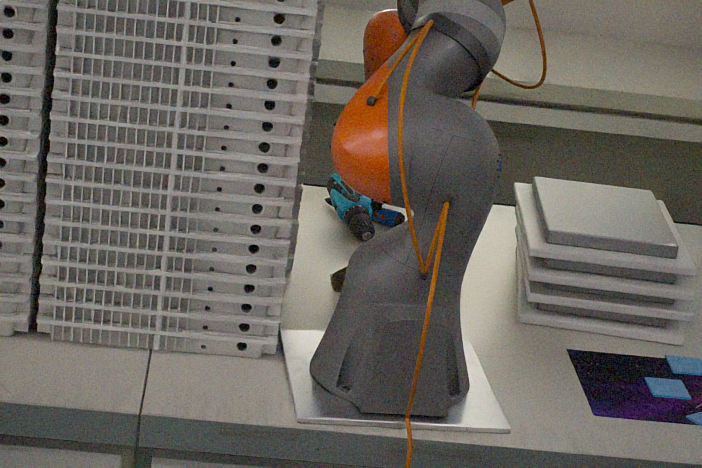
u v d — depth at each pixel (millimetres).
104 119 2338
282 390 2399
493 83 4409
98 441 2284
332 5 5075
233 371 2440
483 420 2363
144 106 2325
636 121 4480
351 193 3097
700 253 3224
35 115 2322
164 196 2392
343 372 2386
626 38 5155
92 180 2360
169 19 2284
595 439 2373
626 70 4683
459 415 2369
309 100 2707
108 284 2428
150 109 2344
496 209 3328
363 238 3032
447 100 2308
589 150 5277
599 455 2328
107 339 2470
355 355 2378
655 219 2843
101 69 2306
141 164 2370
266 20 2311
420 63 2349
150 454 3670
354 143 2295
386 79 2317
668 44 5103
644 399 2526
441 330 2301
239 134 2350
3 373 2338
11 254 2408
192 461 2319
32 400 2269
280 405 2351
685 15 5138
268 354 2513
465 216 2300
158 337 2453
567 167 5294
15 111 2321
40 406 2261
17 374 2340
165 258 2409
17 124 2344
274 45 2323
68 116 2325
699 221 5380
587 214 2822
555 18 5122
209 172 2373
